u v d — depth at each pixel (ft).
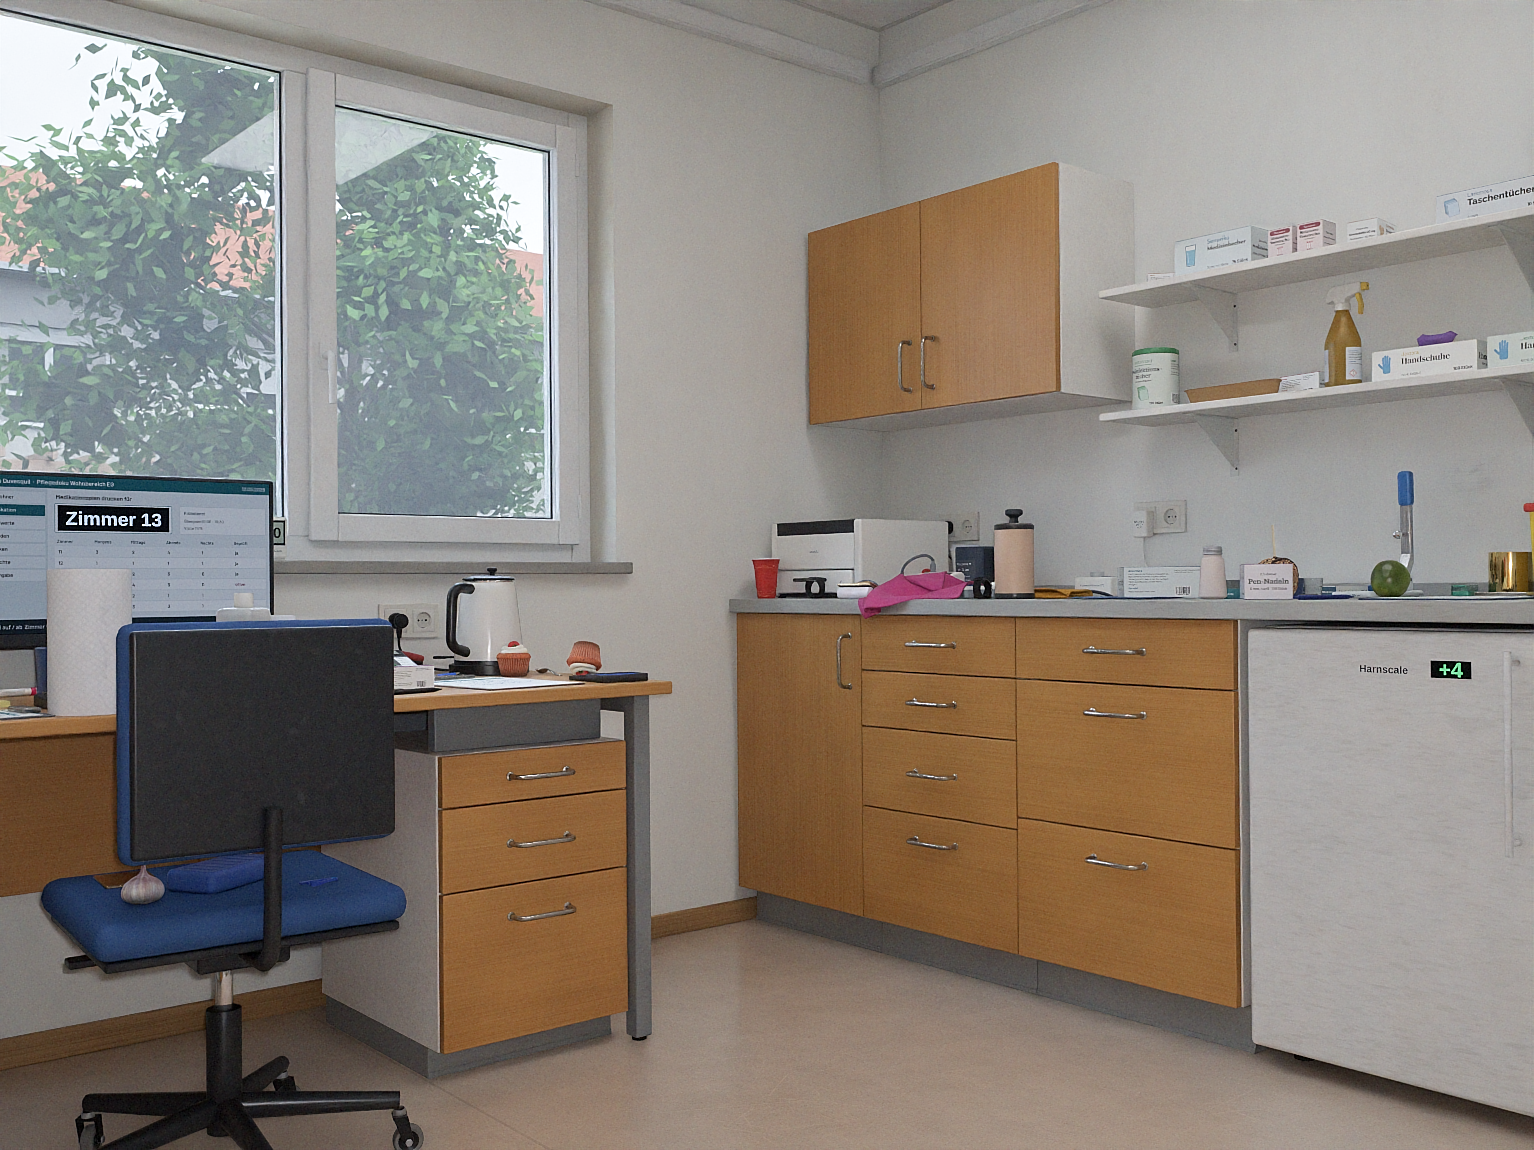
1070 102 12.601
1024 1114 8.296
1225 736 9.247
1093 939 10.048
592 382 12.607
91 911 6.873
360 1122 8.257
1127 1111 8.329
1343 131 10.677
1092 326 11.713
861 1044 9.584
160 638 6.559
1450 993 8.154
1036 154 12.893
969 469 13.517
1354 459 10.619
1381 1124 8.098
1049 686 10.338
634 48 12.502
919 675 11.325
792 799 12.497
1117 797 9.889
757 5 13.408
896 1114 8.312
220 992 7.459
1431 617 8.145
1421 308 10.234
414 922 9.106
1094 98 12.405
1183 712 9.485
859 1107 8.428
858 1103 8.494
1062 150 12.670
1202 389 10.977
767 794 12.755
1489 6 9.867
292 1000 10.423
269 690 6.847
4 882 8.979
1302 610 8.747
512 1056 9.357
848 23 14.160
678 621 12.753
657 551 12.612
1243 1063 9.143
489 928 9.025
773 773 12.691
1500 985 7.944
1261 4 11.187
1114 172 12.248
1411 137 10.285
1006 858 10.650
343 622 7.139
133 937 6.608
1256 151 11.224
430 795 8.933
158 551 9.162
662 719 12.630
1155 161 11.933
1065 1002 10.494
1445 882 8.174
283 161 10.920
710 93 13.039
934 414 12.885
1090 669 10.060
